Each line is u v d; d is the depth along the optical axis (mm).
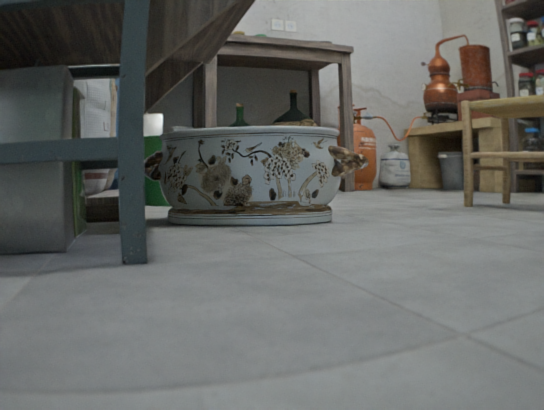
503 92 2649
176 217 876
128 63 449
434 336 238
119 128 453
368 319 279
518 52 2107
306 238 661
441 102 2756
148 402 169
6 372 178
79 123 702
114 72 839
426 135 2963
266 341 246
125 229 464
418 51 3134
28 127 507
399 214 1027
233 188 826
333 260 485
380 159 2954
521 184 2365
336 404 168
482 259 453
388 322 270
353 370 202
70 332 247
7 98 492
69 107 584
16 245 512
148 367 206
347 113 2391
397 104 3100
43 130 515
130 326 267
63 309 293
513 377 171
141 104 458
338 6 2899
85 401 163
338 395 177
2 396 153
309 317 289
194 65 864
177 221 876
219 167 822
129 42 447
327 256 510
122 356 217
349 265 456
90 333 249
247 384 190
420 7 3121
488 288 332
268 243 619
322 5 2860
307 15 2832
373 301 320
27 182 513
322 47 2290
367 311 296
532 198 1691
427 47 3160
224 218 835
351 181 2429
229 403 172
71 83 591
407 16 3085
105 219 938
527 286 325
